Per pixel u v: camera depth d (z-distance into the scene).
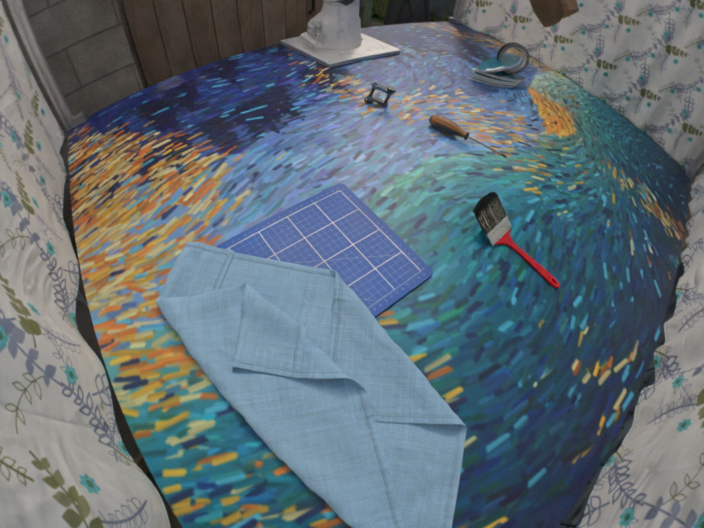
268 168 0.534
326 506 0.279
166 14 0.938
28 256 0.277
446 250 0.464
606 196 0.588
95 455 0.218
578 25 0.834
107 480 0.202
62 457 0.170
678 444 0.205
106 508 0.171
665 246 0.528
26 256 0.273
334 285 0.415
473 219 0.502
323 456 0.303
